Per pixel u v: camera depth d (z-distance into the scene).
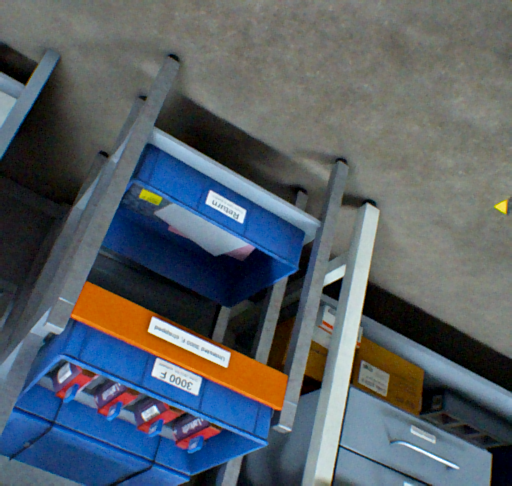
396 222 1.760
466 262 1.832
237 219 1.440
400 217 1.739
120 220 1.637
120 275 1.677
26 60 1.587
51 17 1.457
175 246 1.690
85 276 1.168
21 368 1.220
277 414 1.270
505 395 1.986
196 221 1.552
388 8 1.244
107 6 1.396
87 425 1.374
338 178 1.567
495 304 1.968
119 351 1.157
